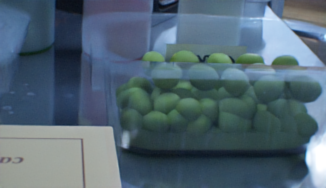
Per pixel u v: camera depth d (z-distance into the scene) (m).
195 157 0.355
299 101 0.362
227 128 0.354
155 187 0.321
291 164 0.356
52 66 0.468
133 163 0.342
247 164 0.352
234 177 0.337
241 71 0.360
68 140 0.238
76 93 0.425
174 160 0.349
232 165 0.350
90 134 0.245
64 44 0.518
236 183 0.331
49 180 0.210
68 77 0.450
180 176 0.333
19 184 0.206
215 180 0.333
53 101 0.409
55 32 0.546
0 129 0.241
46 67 0.465
